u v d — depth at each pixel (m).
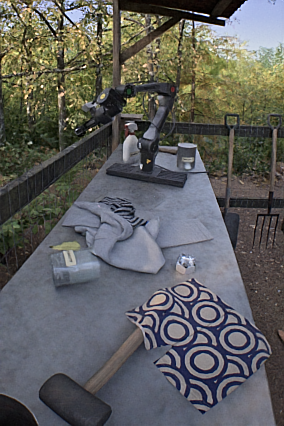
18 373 0.290
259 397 0.208
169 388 0.261
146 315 0.399
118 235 0.714
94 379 0.265
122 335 0.380
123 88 1.032
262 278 1.356
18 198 0.723
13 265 1.637
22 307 0.444
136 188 1.077
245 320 0.370
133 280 0.534
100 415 0.197
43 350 0.343
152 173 1.151
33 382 0.276
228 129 1.864
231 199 1.927
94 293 0.495
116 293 0.494
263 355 0.282
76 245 0.679
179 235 0.705
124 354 0.313
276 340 0.860
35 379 0.282
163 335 0.368
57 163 0.998
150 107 3.615
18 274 0.547
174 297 0.450
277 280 1.301
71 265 0.504
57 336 0.376
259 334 0.329
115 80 1.817
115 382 0.281
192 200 0.938
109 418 0.218
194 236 0.692
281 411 0.485
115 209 0.824
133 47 1.783
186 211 0.856
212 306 0.425
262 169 3.291
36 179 0.832
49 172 0.929
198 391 0.245
